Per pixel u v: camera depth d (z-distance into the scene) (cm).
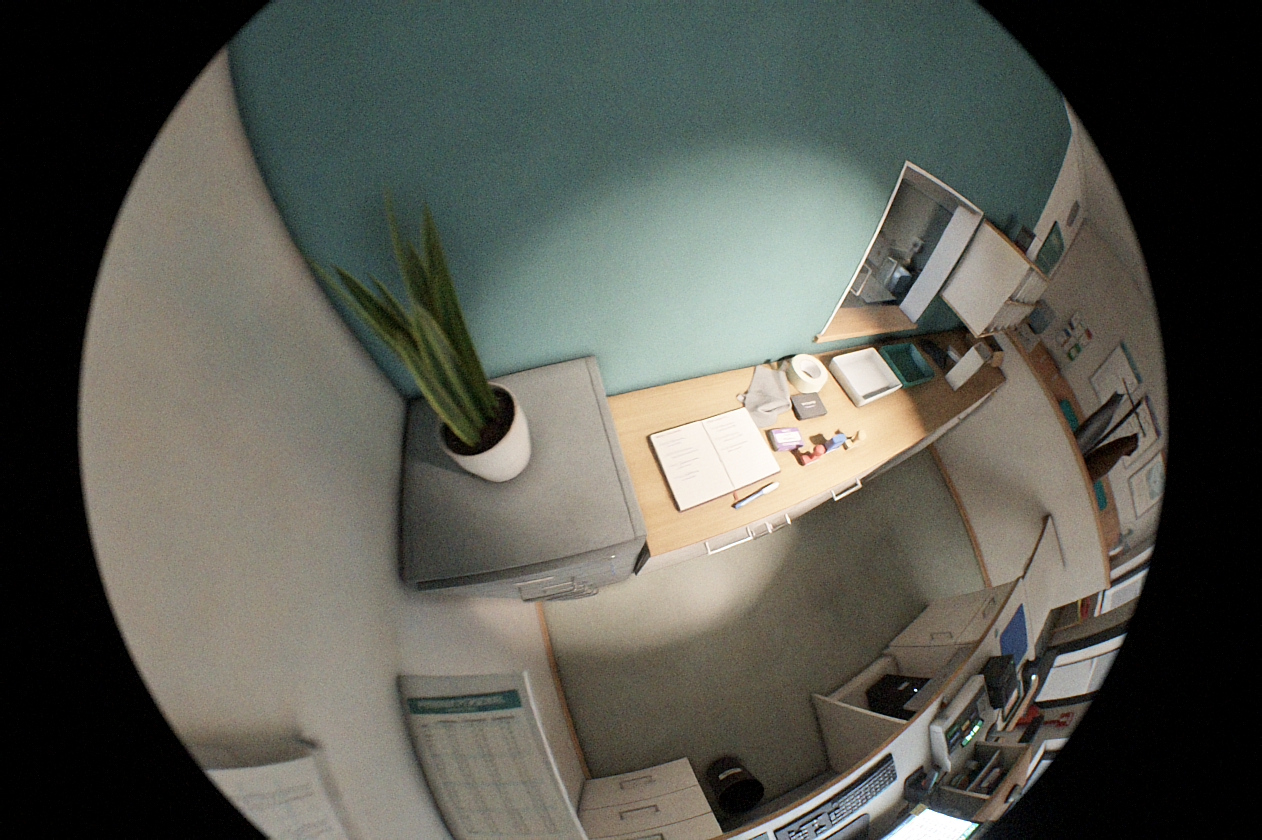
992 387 96.8
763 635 124.7
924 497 156.9
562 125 31.2
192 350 11.2
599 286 57.6
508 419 49.0
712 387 90.4
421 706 30.3
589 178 39.3
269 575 18.3
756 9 16.4
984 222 50.5
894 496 159.3
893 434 81.9
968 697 34.6
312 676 17.4
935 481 162.4
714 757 91.5
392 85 17.7
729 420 83.2
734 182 44.0
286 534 23.3
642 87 28.3
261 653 12.1
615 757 93.6
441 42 15.5
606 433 61.7
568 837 19.4
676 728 101.9
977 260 60.8
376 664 29.7
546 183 38.2
